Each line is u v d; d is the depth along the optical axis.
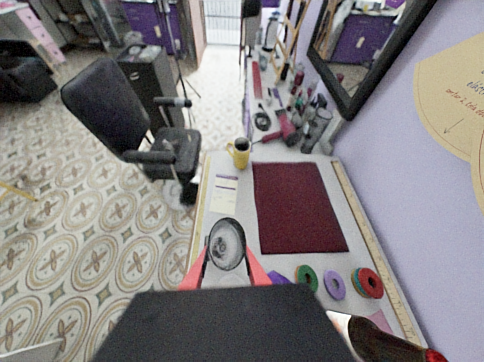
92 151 1.794
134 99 1.066
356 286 0.396
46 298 1.056
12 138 1.863
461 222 0.313
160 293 0.088
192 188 1.532
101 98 0.818
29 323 0.986
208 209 0.510
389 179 0.459
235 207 0.517
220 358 0.060
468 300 0.301
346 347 0.064
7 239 1.250
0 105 2.207
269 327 0.071
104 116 0.832
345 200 0.546
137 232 1.315
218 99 2.492
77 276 1.130
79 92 0.717
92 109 0.771
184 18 3.165
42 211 1.386
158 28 2.964
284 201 0.532
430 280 0.359
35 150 1.773
